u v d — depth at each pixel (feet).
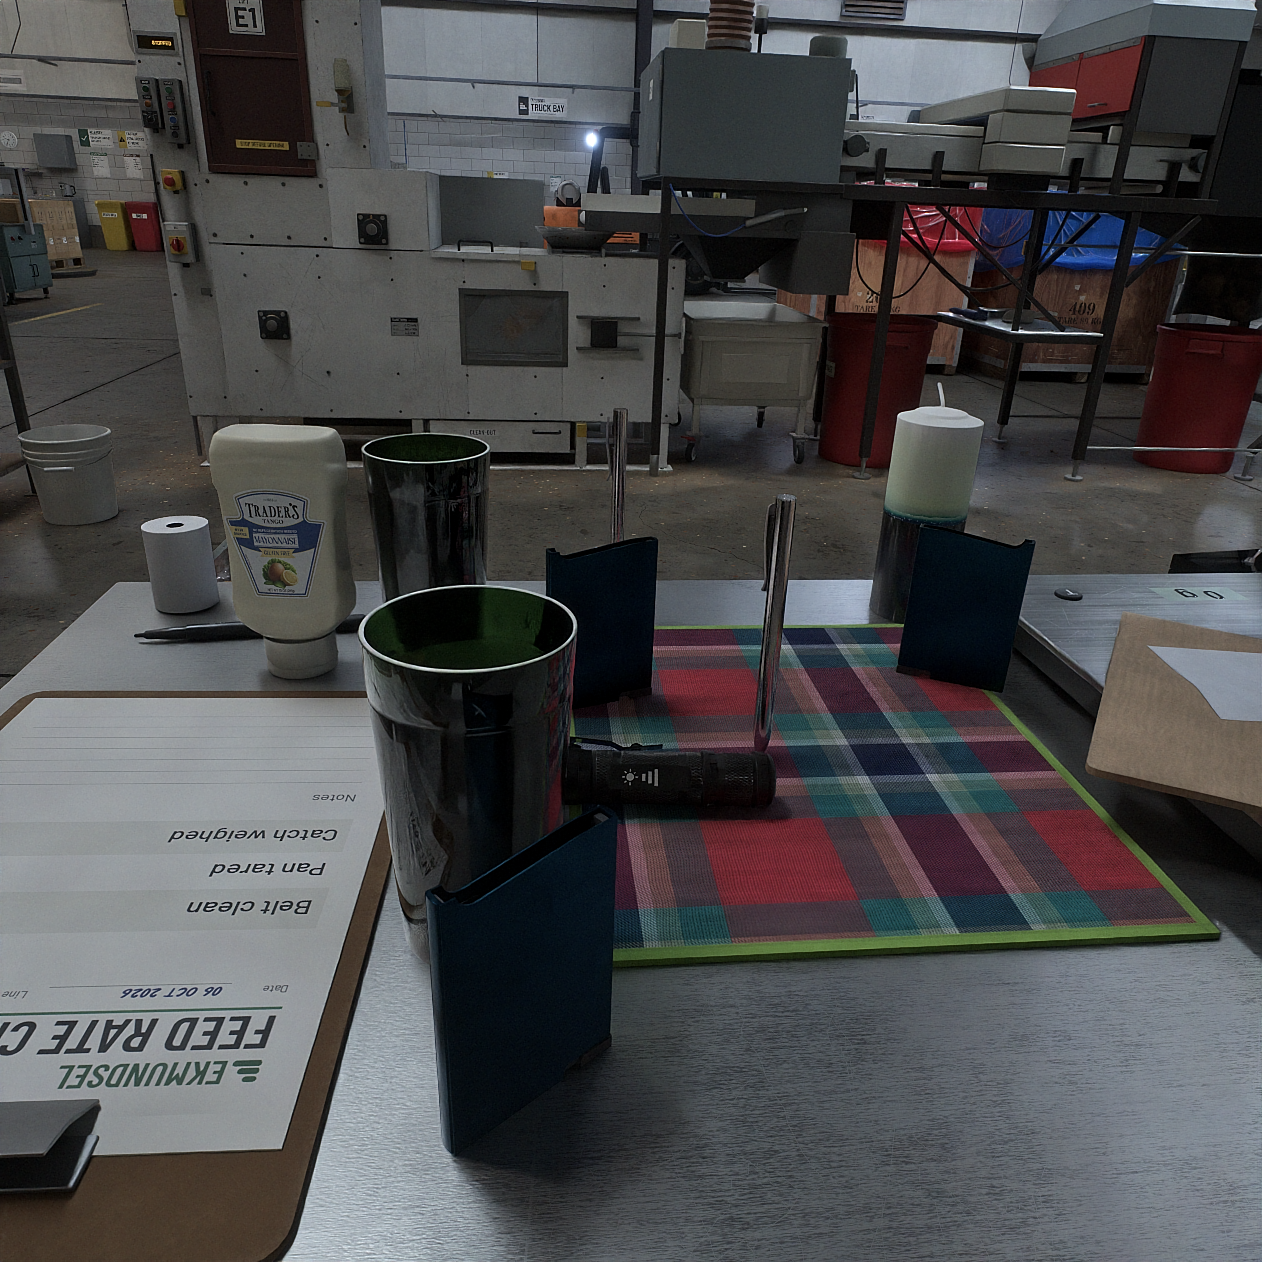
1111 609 2.055
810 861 1.383
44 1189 0.883
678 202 12.730
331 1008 1.099
